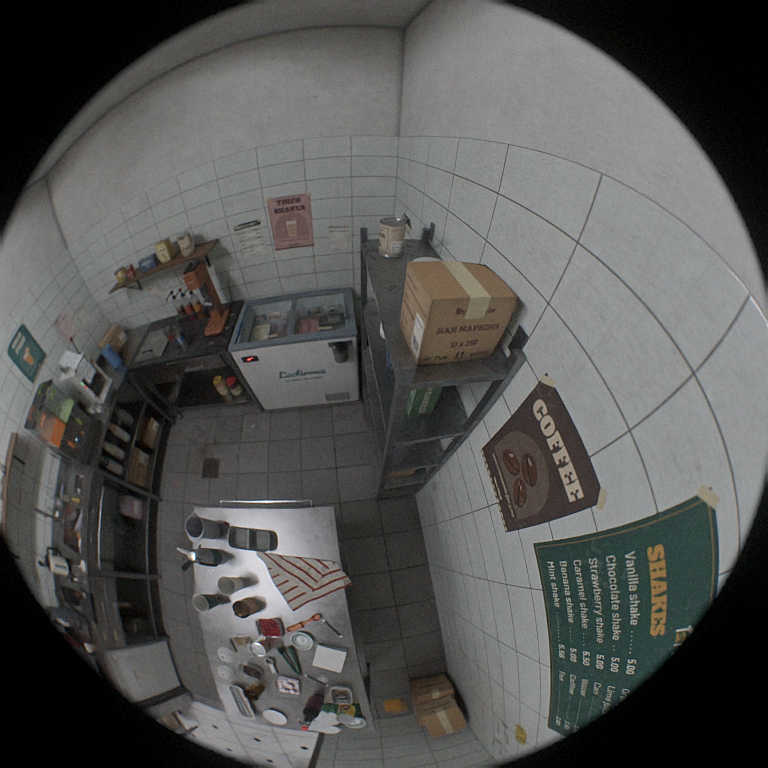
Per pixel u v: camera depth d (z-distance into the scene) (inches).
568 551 13.70
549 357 17.55
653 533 6.20
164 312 68.07
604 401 12.06
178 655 27.37
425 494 61.05
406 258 34.90
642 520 7.44
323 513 39.34
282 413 89.37
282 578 31.64
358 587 55.99
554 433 17.38
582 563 11.69
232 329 65.13
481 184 20.63
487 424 29.23
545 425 18.56
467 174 22.42
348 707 15.11
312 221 58.10
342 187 51.42
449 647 38.70
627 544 8.03
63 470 30.44
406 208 48.41
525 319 20.00
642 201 5.30
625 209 6.81
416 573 58.75
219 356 61.63
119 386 51.70
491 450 28.36
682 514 4.45
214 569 30.45
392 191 53.99
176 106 17.66
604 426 12.05
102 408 46.27
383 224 31.18
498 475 26.68
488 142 16.25
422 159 33.19
